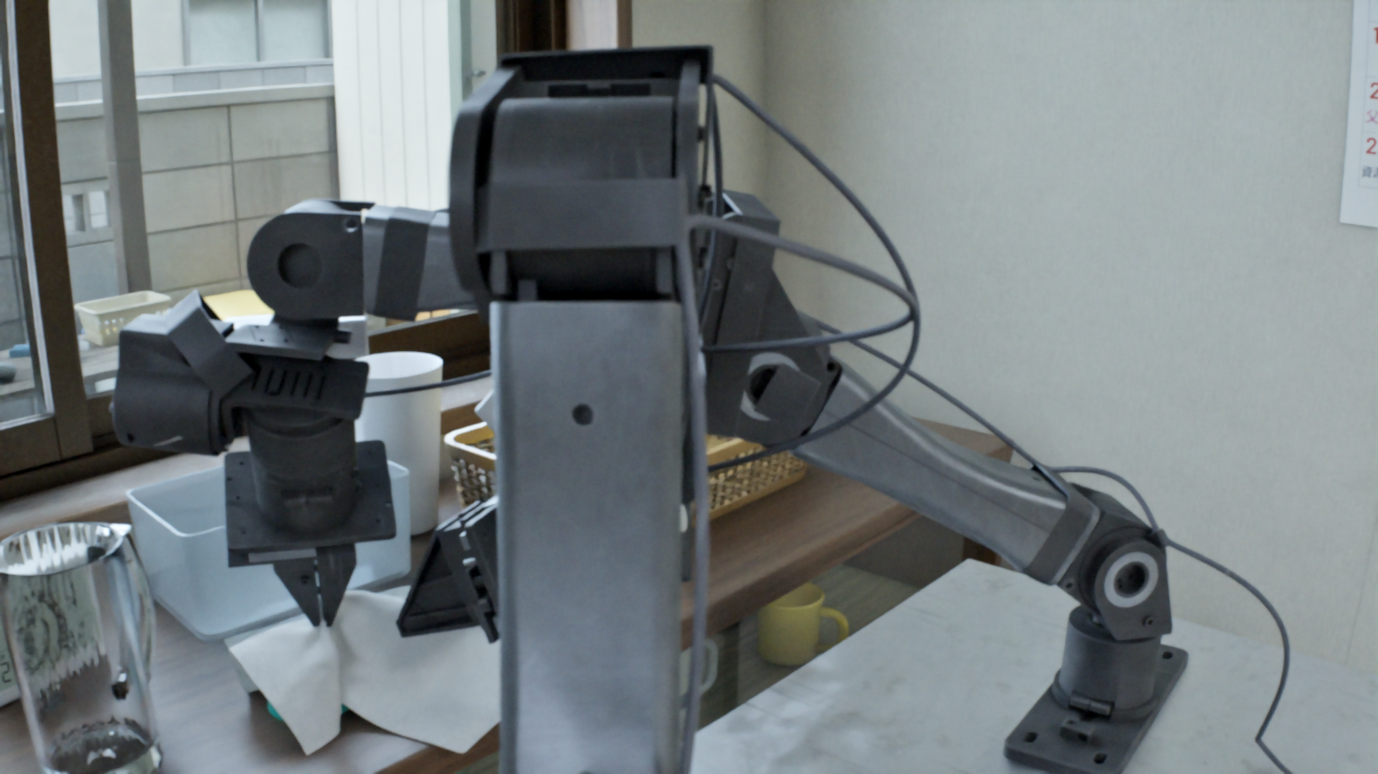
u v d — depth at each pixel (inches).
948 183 51.58
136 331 23.28
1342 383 41.44
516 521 14.68
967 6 48.89
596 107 14.35
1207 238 44.07
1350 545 42.33
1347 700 28.61
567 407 14.38
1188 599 47.69
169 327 23.54
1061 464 50.71
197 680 30.09
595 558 14.70
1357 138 38.97
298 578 27.62
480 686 29.93
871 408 23.26
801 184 57.02
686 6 51.76
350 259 23.09
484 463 40.08
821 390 24.41
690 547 26.77
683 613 34.44
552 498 14.62
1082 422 49.60
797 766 27.35
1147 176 45.23
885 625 34.38
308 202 24.33
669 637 14.77
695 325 13.63
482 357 50.37
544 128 14.09
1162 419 47.02
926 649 32.86
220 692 29.53
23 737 26.73
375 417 38.34
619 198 13.72
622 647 14.70
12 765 25.48
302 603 28.44
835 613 46.36
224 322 24.83
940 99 50.88
